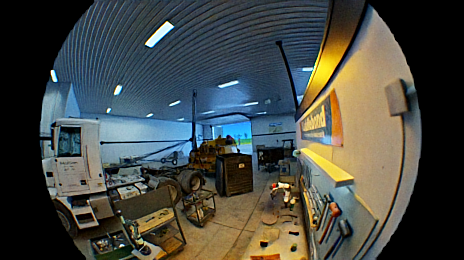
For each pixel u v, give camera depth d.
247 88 7.573
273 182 5.068
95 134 1.482
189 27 2.370
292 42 3.027
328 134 0.761
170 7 1.448
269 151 6.634
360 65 0.209
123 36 1.643
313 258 0.425
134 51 2.509
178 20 1.990
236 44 3.427
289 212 1.497
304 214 1.320
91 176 1.218
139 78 4.315
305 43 2.937
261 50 3.752
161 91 6.393
